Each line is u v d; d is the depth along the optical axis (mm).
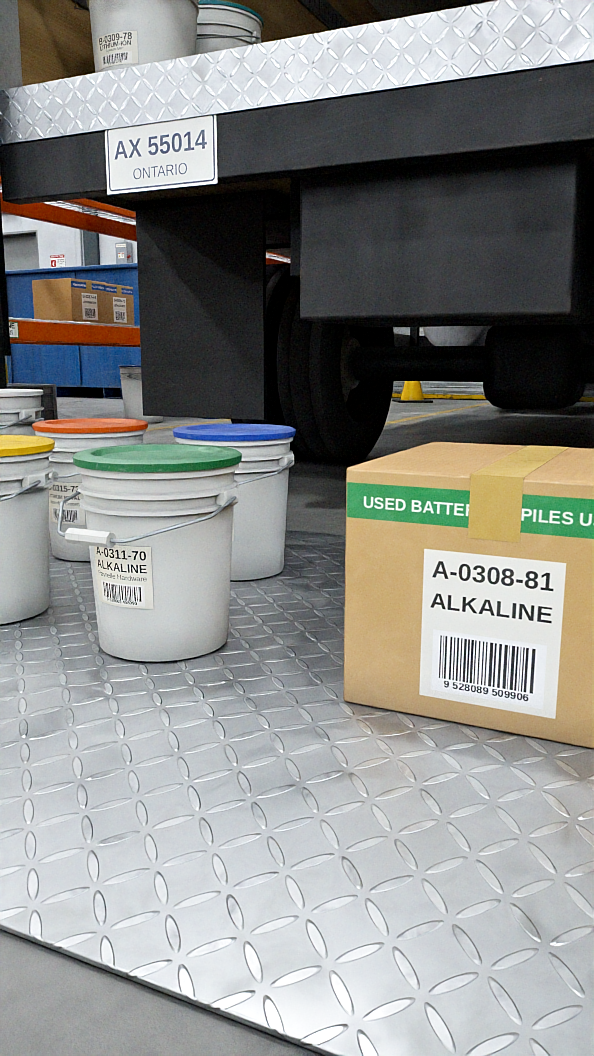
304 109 1685
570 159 1581
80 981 549
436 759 741
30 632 1084
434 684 815
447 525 780
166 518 931
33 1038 503
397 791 699
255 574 1340
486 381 2951
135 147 1868
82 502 980
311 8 3673
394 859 625
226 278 2629
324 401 3010
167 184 1850
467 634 791
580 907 570
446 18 1533
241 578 1334
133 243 10513
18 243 11496
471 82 1538
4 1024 513
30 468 1097
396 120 1610
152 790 723
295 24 3572
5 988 543
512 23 1487
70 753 784
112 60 2128
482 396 8793
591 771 720
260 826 670
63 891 618
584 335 2929
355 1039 490
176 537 940
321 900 592
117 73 1850
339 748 762
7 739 813
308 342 2969
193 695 881
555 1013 497
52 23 2291
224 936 568
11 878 635
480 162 1652
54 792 730
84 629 1097
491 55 1512
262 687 904
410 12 4872
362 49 1609
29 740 809
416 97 1586
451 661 803
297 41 1661
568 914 565
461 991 515
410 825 659
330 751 758
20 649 1020
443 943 550
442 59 1549
